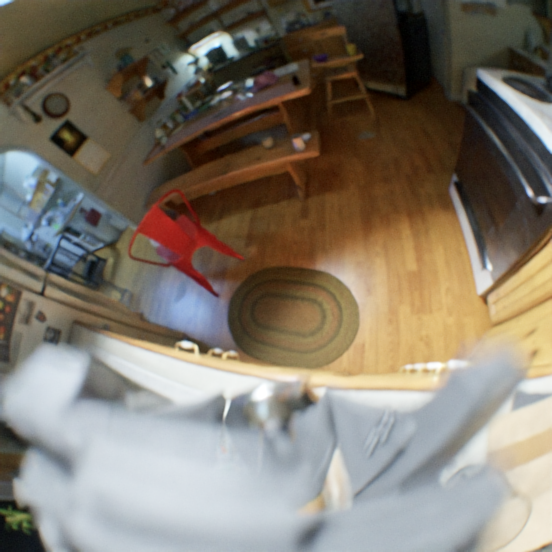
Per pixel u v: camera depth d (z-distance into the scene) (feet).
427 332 3.261
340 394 0.335
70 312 2.787
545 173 0.988
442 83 5.024
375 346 3.594
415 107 5.242
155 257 7.548
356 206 4.828
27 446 1.317
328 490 0.264
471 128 2.081
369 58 5.002
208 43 7.386
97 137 4.816
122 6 3.032
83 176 4.661
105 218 9.315
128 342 1.880
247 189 6.715
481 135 1.886
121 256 9.072
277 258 5.203
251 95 4.463
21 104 2.255
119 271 8.614
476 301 2.988
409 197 4.315
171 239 3.938
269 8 5.525
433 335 3.192
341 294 4.210
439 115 4.720
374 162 5.085
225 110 4.597
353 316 3.947
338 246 4.652
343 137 5.935
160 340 4.580
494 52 2.257
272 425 0.303
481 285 2.745
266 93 4.138
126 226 10.119
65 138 3.857
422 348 3.205
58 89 3.101
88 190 4.898
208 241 4.805
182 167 8.425
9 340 1.742
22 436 1.218
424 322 3.347
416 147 4.691
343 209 4.948
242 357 4.609
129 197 6.242
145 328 4.246
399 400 0.877
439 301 3.340
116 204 5.813
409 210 4.213
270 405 0.330
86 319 3.056
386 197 4.573
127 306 7.288
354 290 4.152
